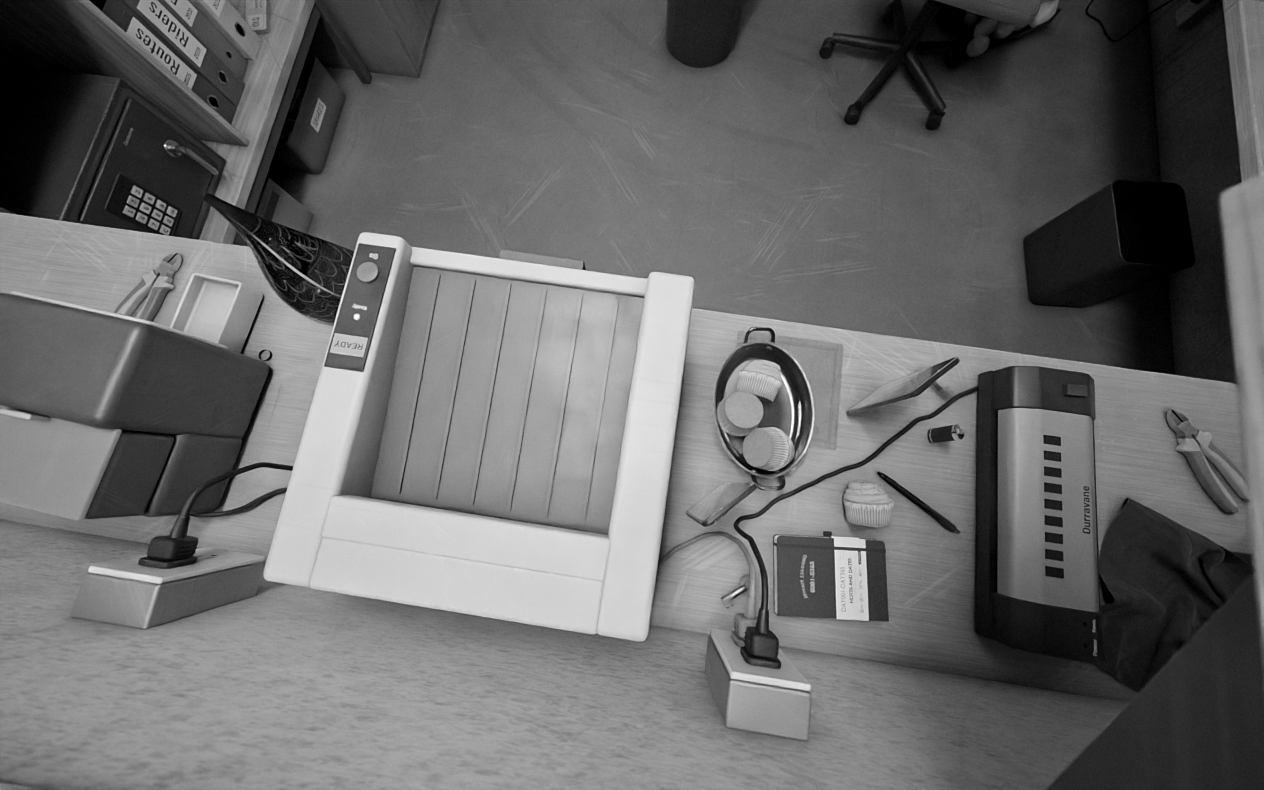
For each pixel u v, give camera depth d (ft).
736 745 1.140
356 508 1.338
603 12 5.773
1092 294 4.661
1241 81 2.756
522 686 1.275
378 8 4.779
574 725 1.120
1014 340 4.941
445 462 1.531
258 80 4.340
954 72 5.577
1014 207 5.235
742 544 1.718
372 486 1.530
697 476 2.108
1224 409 2.151
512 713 1.131
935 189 5.283
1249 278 0.374
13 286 2.304
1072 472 1.870
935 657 1.959
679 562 2.038
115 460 1.625
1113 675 1.942
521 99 5.542
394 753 0.920
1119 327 4.961
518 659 1.445
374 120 5.500
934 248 5.146
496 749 0.982
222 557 1.569
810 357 2.207
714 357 2.213
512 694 1.223
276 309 2.272
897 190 5.284
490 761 0.940
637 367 1.416
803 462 2.117
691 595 2.012
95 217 3.275
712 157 5.379
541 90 5.564
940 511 2.072
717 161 5.368
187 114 3.887
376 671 1.235
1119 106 5.474
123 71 3.494
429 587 1.296
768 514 2.074
